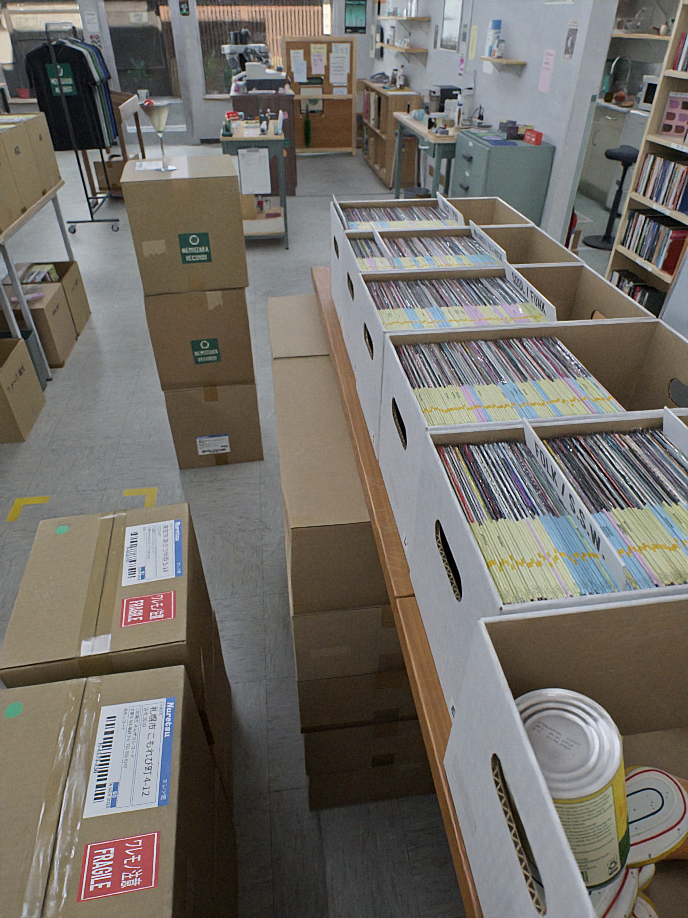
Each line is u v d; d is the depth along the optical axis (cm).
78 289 337.4
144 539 109.4
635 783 41.0
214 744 115.4
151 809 72.2
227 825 116.4
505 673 40.8
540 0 329.4
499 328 70.9
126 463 239.6
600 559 42.6
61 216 325.1
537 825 29.4
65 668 90.4
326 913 119.4
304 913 119.4
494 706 34.7
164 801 72.9
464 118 436.6
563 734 35.7
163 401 277.8
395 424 67.8
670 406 72.3
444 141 373.4
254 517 214.3
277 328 127.3
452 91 445.1
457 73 474.4
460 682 47.8
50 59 420.1
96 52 458.3
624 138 512.4
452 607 48.7
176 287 191.2
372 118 672.4
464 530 43.6
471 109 450.5
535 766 29.6
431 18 529.0
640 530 45.0
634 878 36.7
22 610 96.4
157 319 197.2
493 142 331.2
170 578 102.1
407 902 121.0
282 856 127.7
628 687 44.8
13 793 73.5
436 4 511.6
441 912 119.6
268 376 297.1
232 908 112.2
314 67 692.9
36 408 265.8
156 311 195.4
